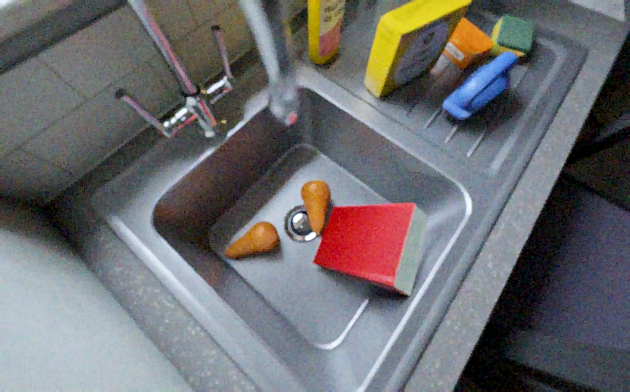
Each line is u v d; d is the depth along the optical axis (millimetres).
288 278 514
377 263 378
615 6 582
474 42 475
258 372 300
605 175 1447
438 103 470
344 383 331
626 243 616
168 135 360
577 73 497
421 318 327
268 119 483
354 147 519
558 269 590
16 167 323
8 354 181
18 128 301
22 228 309
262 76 478
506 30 500
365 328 419
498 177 407
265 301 492
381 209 432
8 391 163
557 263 595
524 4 580
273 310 481
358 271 398
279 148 585
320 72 491
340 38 490
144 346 296
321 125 541
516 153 424
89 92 336
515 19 513
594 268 592
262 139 507
